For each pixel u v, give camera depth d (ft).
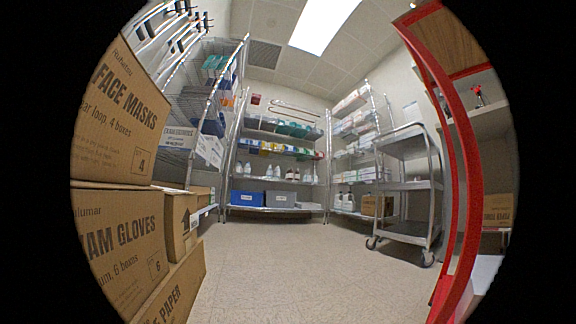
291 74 6.471
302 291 1.322
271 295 1.195
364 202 4.053
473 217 0.197
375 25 2.545
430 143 1.948
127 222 0.276
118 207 0.229
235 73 3.696
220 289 1.091
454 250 1.248
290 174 5.372
